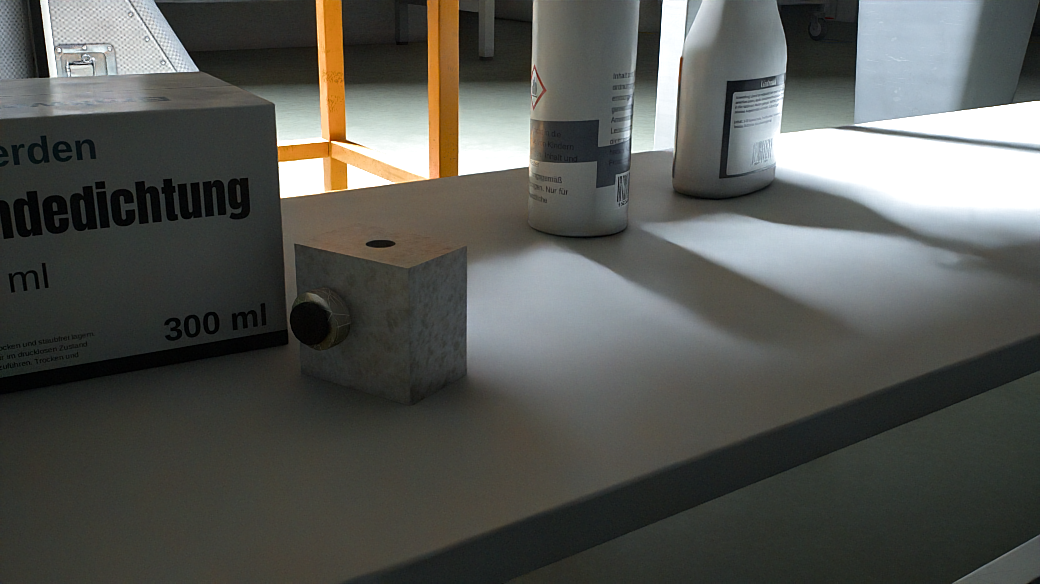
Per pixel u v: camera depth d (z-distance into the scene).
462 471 0.365
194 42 3.705
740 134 0.746
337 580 0.301
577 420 0.405
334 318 0.411
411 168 1.270
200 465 0.365
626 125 0.645
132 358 0.439
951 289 0.570
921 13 2.043
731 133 0.741
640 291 0.557
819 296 0.555
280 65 3.364
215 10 3.717
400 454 0.376
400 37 4.070
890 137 1.024
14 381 0.417
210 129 0.428
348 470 0.364
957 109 2.038
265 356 0.461
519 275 0.579
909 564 0.711
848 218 0.715
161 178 0.423
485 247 0.631
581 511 0.350
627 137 0.649
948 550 0.728
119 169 0.414
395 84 2.984
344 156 1.404
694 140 0.746
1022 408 0.956
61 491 0.346
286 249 0.618
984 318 0.527
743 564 0.706
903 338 0.497
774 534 0.743
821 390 0.437
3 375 0.414
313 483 0.355
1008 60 2.059
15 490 0.346
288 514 0.335
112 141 0.410
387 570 0.308
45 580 0.299
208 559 0.310
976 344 0.492
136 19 2.003
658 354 0.472
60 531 0.323
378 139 2.166
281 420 0.400
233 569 0.306
